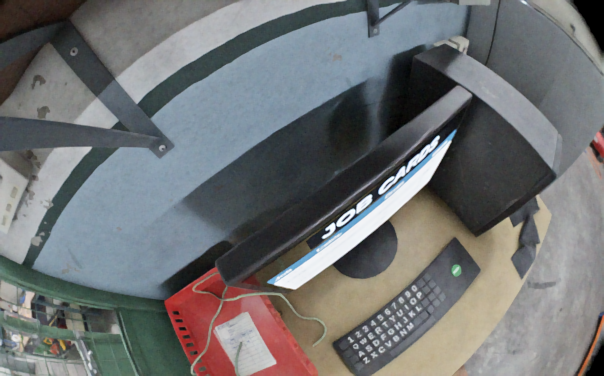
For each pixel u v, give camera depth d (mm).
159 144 265
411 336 398
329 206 214
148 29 152
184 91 237
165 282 543
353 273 519
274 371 399
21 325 188
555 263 674
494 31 297
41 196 175
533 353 468
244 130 342
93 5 88
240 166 398
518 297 758
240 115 316
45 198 182
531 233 379
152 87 207
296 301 530
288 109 359
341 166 619
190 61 212
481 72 280
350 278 523
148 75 193
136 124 224
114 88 173
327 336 470
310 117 403
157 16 146
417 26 334
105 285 392
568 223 701
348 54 326
